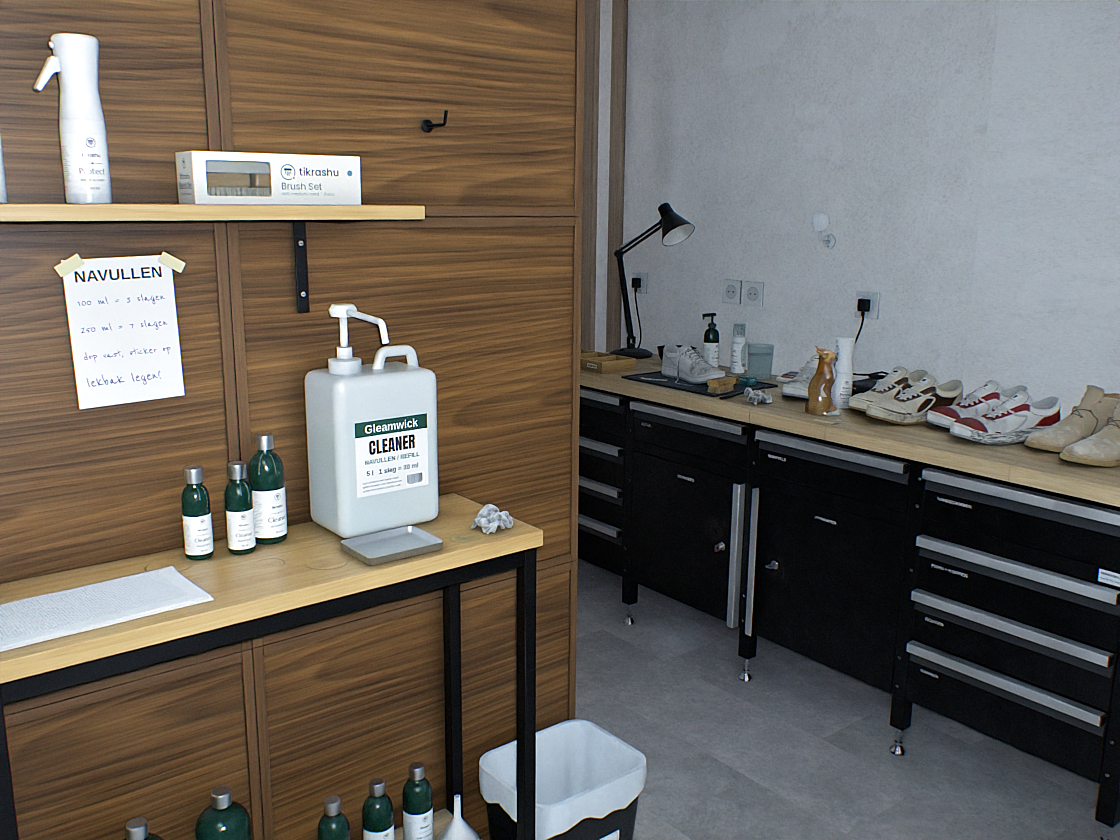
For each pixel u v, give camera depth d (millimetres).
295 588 1395
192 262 1499
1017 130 2711
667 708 2903
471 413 1863
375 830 1757
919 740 2742
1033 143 2682
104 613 1293
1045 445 2396
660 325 3882
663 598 3710
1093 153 2567
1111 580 2169
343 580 1433
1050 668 2302
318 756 1786
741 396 3074
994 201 2786
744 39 3390
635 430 3310
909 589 2568
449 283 1785
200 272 1509
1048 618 2290
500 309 1863
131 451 1492
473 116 1756
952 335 2935
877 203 3073
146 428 1499
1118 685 2186
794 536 2841
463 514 1731
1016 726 2386
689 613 3576
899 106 2974
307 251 1609
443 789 1979
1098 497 2144
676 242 3646
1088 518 2166
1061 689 2287
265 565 1482
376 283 1695
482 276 1826
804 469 2783
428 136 1708
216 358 1547
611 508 3458
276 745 1730
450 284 1786
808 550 2808
